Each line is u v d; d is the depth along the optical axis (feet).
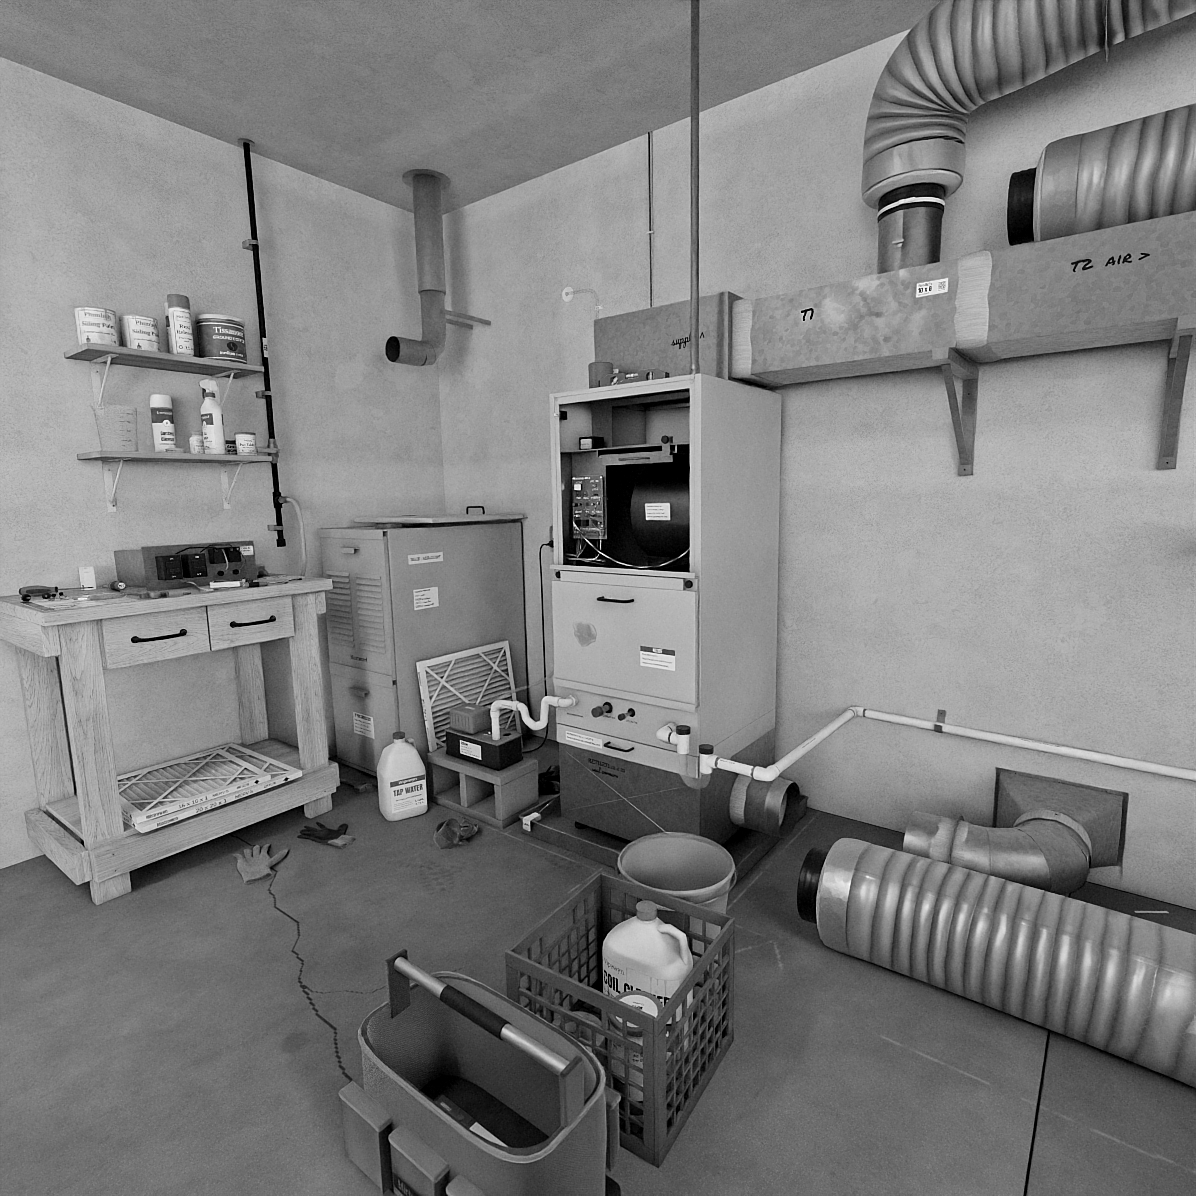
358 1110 3.631
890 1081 4.359
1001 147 6.196
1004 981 4.606
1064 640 6.387
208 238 8.246
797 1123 4.082
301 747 8.014
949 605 6.943
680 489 6.930
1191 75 5.396
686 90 7.432
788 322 6.227
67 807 7.130
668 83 7.299
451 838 7.480
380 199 9.982
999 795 6.767
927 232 5.687
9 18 6.139
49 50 6.580
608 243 8.835
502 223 9.870
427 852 7.295
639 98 7.565
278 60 6.795
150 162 7.715
